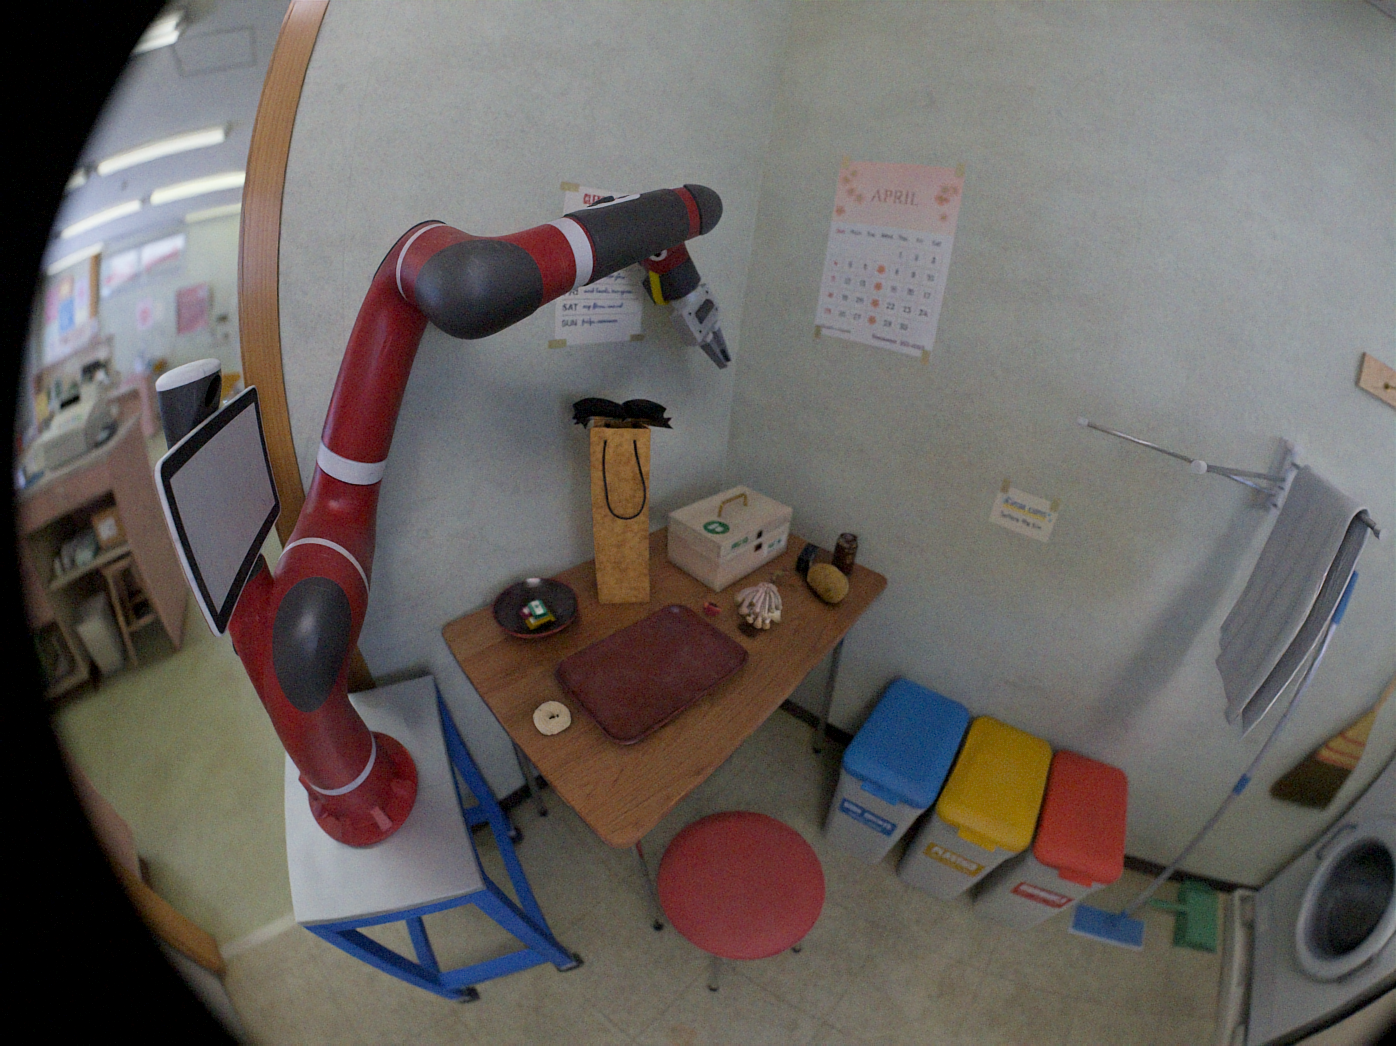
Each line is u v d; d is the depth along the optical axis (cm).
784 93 95.2
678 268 75.3
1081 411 82.6
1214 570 72.8
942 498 103.6
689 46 70.2
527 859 82.1
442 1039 27.9
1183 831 82.5
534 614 74.7
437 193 47.4
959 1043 51.9
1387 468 44.5
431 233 36.2
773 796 119.3
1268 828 65.9
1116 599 86.4
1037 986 63.6
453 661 73.9
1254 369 60.7
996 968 70.7
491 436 71.5
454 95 41.4
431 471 62.8
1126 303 72.3
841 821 100.1
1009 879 78.0
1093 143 65.6
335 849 27.9
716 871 62.2
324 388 42.6
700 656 78.0
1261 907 56.2
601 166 69.5
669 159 81.0
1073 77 62.2
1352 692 52.2
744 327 120.5
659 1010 56.2
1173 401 71.8
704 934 51.2
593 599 86.5
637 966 65.3
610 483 77.0
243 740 59.9
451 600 71.5
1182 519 75.3
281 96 18.4
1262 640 44.3
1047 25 59.8
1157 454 75.9
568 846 89.8
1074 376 81.7
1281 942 37.7
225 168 111.9
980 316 88.7
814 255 104.5
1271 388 59.3
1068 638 94.3
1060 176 71.5
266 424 34.8
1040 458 89.5
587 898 78.1
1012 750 95.9
